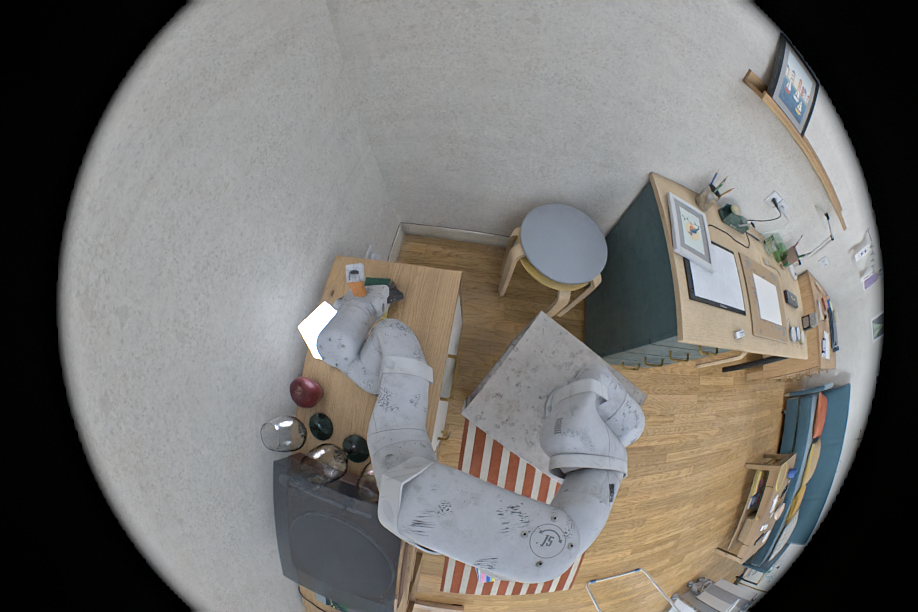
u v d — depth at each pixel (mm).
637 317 763
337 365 377
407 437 281
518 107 611
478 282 1340
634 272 816
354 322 408
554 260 820
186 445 217
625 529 902
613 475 261
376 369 383
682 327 516
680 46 236
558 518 168
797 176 275
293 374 622
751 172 442
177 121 124
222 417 339
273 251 490
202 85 131
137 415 113
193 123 161
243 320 419
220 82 165
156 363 183
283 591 290
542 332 712
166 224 185
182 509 133
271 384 522
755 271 568
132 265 126
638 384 1173
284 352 578
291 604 277
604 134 620
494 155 818
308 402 500
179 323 243
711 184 560
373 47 431
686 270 557
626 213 896
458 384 1186
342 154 666
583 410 310
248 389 434
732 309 523
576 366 682
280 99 338
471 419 640
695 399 1126
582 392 346
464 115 670
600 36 323
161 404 179
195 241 261
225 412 350
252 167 351
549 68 462
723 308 525
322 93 459
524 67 477
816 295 522
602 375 373
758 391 1092
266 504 416
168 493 117
